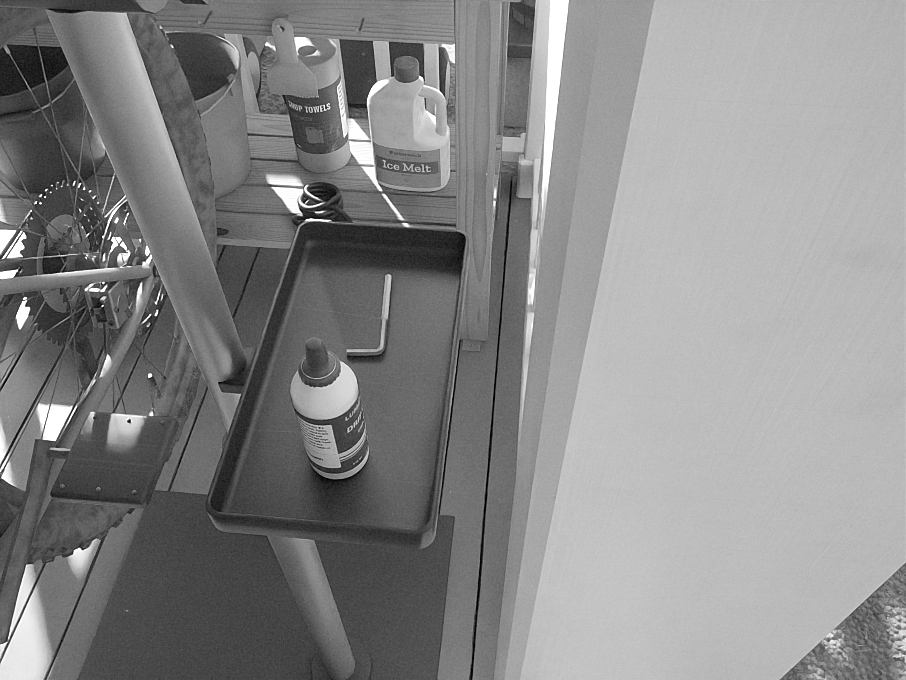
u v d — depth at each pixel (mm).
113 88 428
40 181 1658
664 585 241
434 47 1824
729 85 108
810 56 104
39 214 843
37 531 863
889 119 110
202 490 1529
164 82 1120
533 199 1888
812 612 246
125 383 1696
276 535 542
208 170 1266
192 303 563
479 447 1592
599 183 127
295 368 640
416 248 727
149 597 1381
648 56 106
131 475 758
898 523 197
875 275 133
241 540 1450
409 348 654
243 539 1452
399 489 569
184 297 558
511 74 2156
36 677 1305
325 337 662
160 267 538
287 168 1744
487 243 1532
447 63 2220
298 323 672
